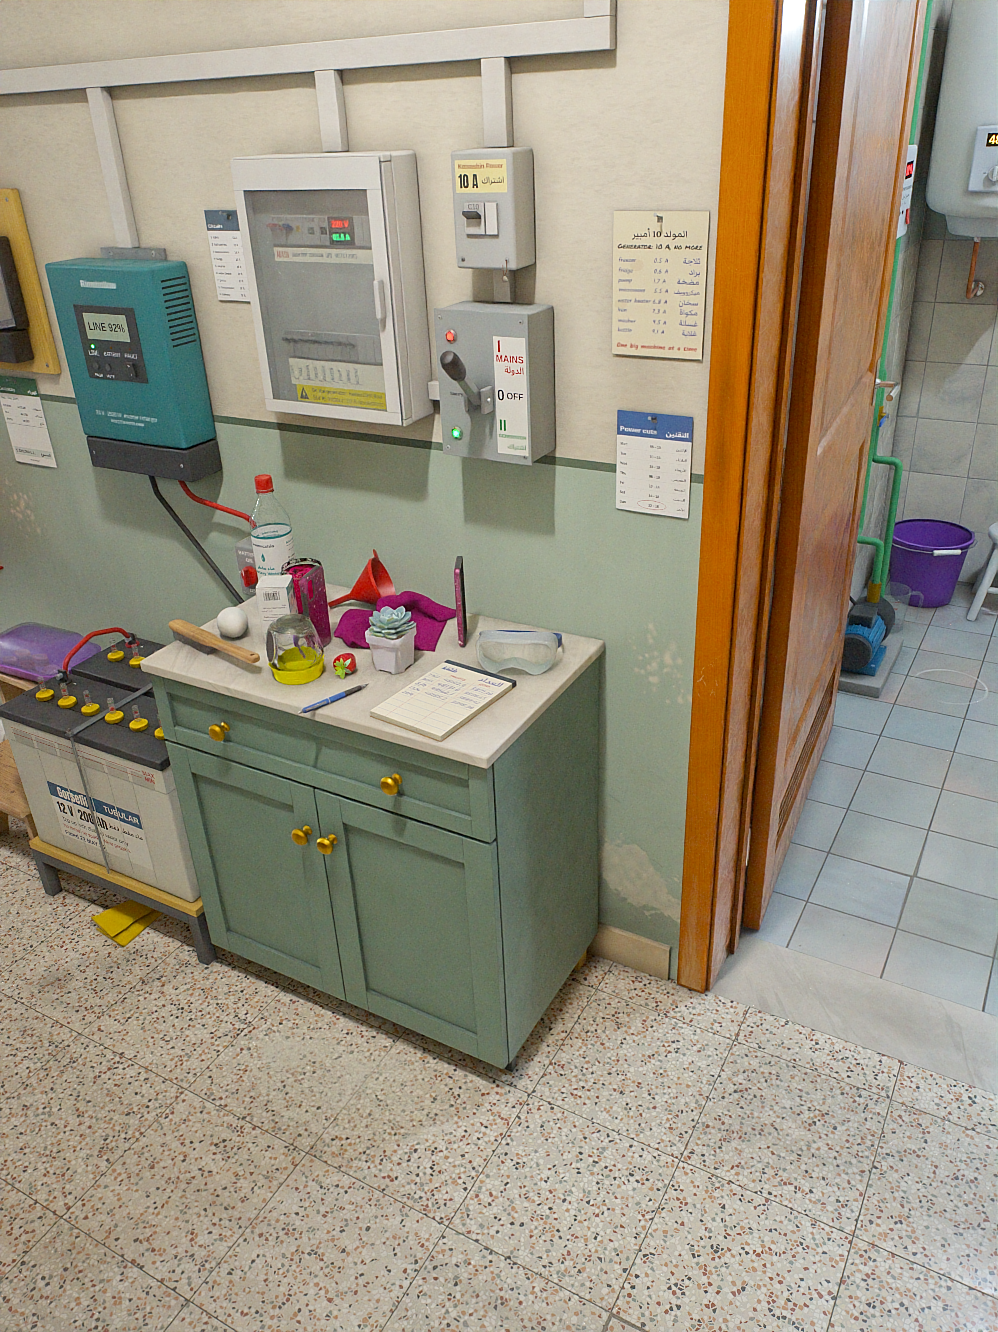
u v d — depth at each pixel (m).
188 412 2.092
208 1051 2.100
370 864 1.875
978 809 2.689
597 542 1.839
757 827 2.199
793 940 2.303
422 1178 1.829
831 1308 1.604
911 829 2.629
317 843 1.862
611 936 2.238
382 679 1.822
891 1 1.808
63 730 2.206
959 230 3.141
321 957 2.072
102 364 2.110
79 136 2.023
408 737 1.654
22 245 2.202
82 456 2.435
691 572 1.773
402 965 1.961
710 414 1.621
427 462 1.948
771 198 1.467
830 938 2.303
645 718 1.954
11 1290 1.685
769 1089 1.961
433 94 1.633
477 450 1.765
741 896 2.216
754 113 1.408
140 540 2.463
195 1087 2.023
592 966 2.260
